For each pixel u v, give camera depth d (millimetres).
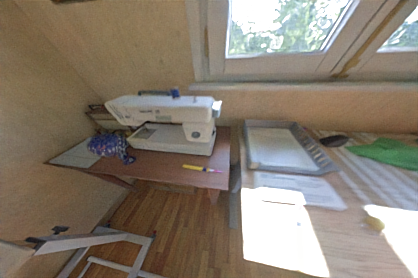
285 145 492
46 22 429
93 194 722
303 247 229
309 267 215
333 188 338
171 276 610
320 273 209
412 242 238
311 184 344
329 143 469
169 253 682
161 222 813
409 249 230
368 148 468
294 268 215
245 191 340
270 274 605
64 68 531
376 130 578
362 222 269
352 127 586
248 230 264
